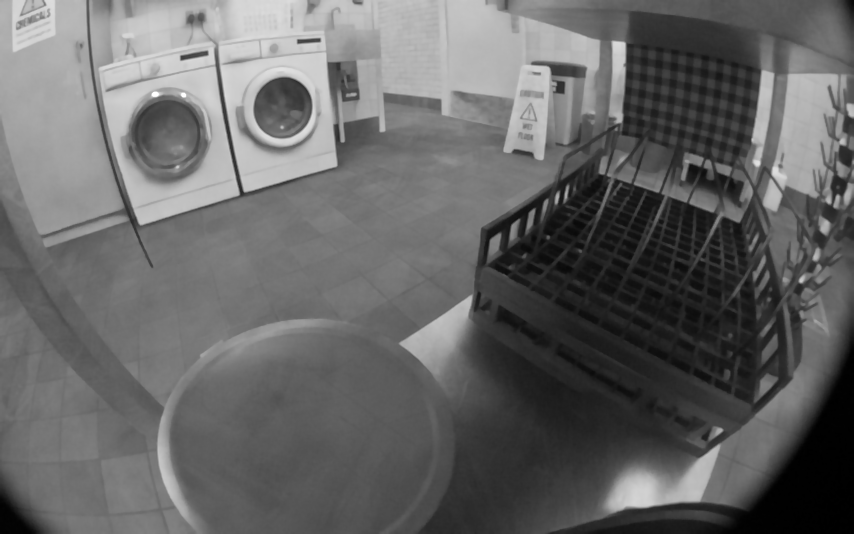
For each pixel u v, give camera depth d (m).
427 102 3.735
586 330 0.294
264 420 0.169
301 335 0.256
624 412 0.238
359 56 2.012
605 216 0.554
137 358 0.563
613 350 0.260
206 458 0.128
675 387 0.179
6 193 0.103
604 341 0.272
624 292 0.340
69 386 0.388
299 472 0.132
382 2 3.854
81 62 0.951
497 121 2.677
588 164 0.644
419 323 0.746
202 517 0.081
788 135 0.681
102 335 0.601
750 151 0.817
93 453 0.253
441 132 2.602
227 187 1.503
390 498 0.115
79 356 0.145
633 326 0.386
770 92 0.759
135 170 1.180
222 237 1.186
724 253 0.334
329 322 0.267
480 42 2.568
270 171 1.648
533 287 0.398
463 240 1.094
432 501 0.109
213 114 1.357
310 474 0.131
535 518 0.154
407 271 0.956
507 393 0.340
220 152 1.431
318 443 0.155
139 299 0.787
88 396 0.391
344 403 0.189
